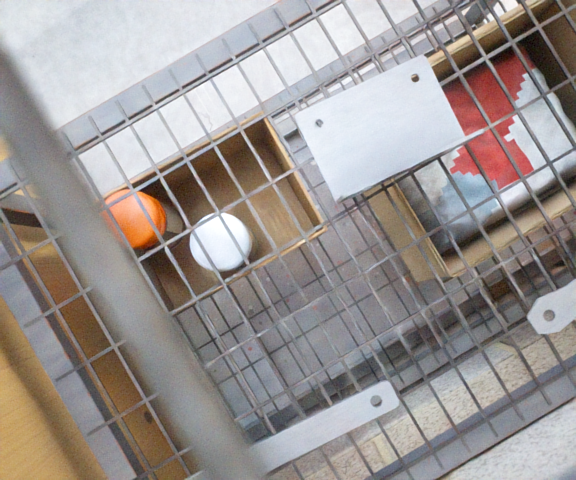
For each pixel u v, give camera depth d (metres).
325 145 0.582
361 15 1.217
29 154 0.065
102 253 0.066
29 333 0.583
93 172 1.206
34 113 0.066
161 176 0.584
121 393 0.813
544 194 0.900
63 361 0.582
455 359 0.910
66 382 0.581
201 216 0.899
